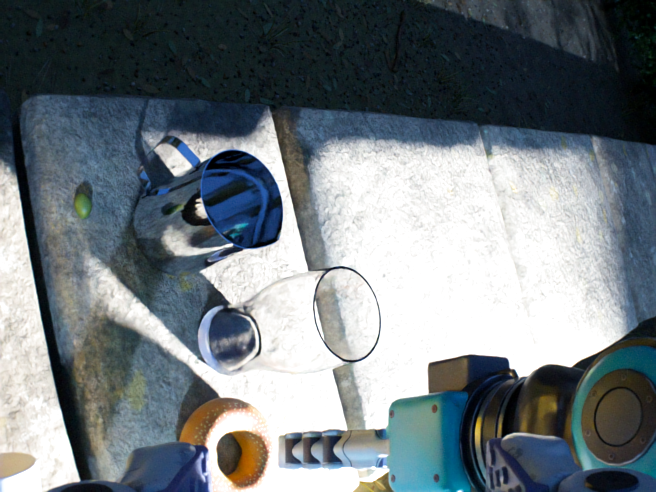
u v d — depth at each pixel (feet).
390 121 3.098
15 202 1.775
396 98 7.448
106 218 1.974
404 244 2.957
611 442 0.822
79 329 1.835
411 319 2.873
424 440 1.103
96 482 0.309
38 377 1.711
